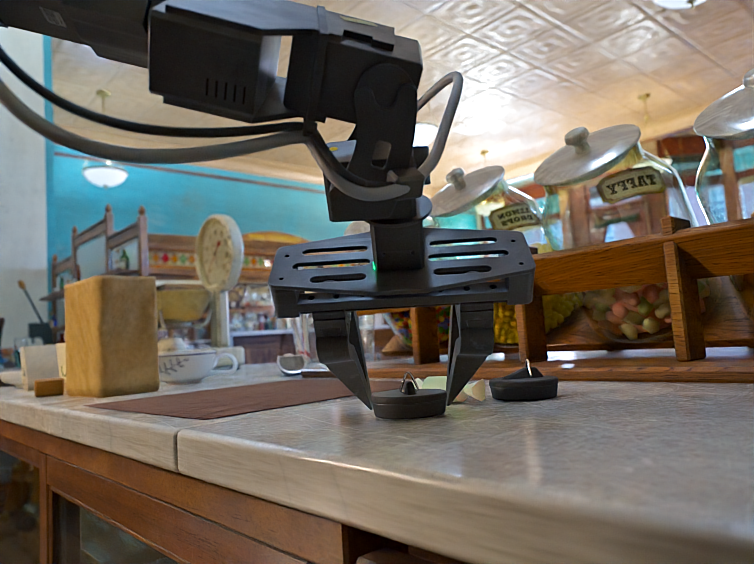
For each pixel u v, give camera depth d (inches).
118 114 277.78
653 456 8.77
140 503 18.92
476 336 13.36
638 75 272.36
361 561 10.51
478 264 12.88
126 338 29.35
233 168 353.15
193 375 34.43
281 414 16.86
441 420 13.67
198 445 14.24
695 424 11.14
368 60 10.05
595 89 285.13
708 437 9.89
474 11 208.23
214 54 9.23
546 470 8.33
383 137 10.60
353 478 9.86
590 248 23.21
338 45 9.93
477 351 13.44
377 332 132.77
